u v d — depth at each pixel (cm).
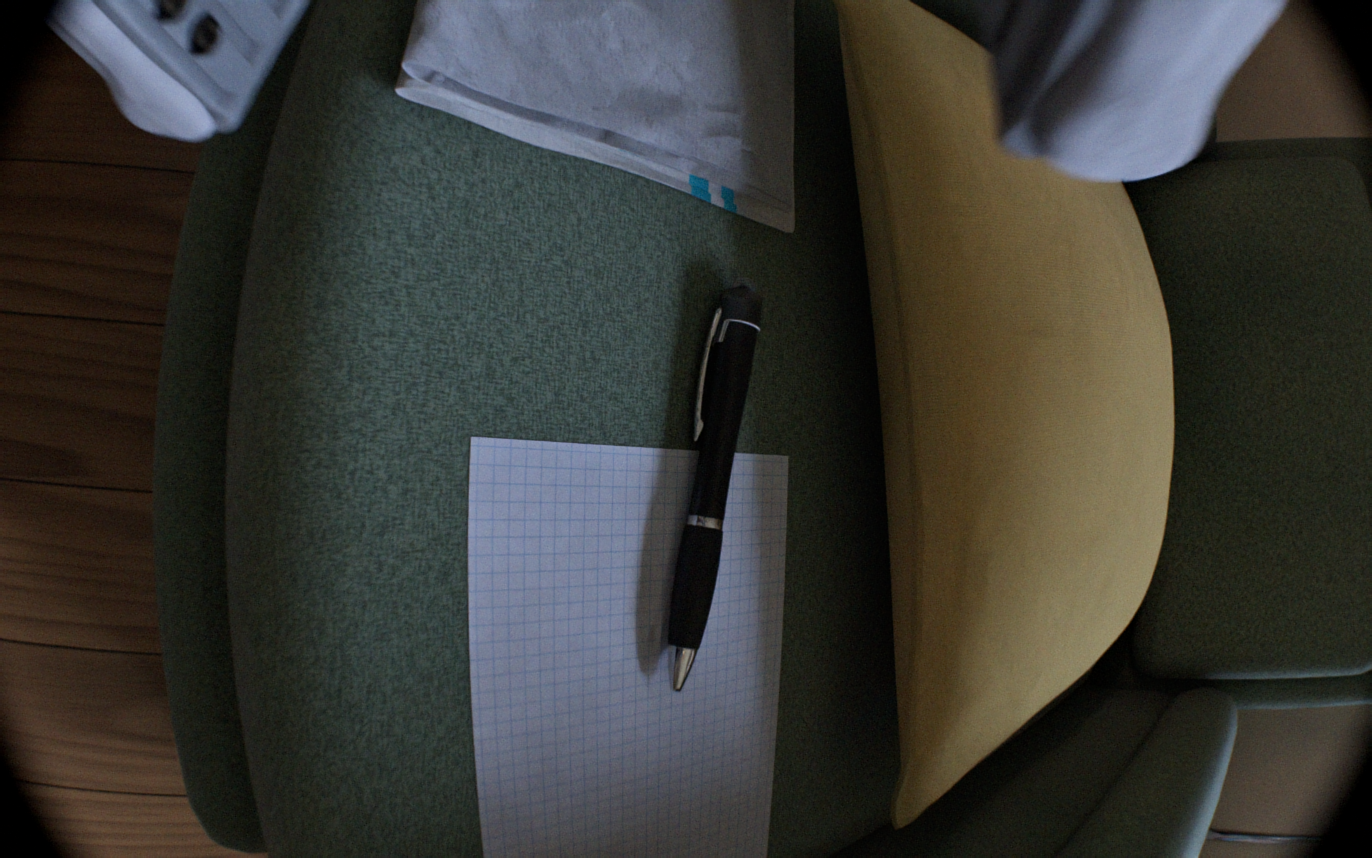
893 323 25.3
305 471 16.1
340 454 16.5
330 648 16.0
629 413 22.1
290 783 15.4
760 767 25.2
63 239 39.5
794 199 27.7
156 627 45.2
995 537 23.8
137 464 45.3
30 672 35.1
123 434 44.5
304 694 15.6
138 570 44.6
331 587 16.2
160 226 46.4
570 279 20.9
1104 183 29.8
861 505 29.5
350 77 16.8
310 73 17.3
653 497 22.5
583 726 20.4
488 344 19.1
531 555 19.7
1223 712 41.2
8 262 35.3
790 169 26.9
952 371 23.8
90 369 42.2
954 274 23.7
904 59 23.5
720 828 23.8
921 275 24.1
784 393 26.7
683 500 23.3
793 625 26.6
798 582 26.8
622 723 21.3
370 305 17.0
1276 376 43.4
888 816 32.1
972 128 23.8
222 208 23.1
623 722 21.3
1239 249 45.8
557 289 20.6
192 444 22.4
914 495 24.6
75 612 39.7
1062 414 24.1
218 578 22.7
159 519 21.9
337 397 16.6
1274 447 43.3
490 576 18.8
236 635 16.8
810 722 27.2
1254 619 42.9
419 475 17.7
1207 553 47.2
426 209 17.9
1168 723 41.8
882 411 27.3
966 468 23.8
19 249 36.1
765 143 25.9
